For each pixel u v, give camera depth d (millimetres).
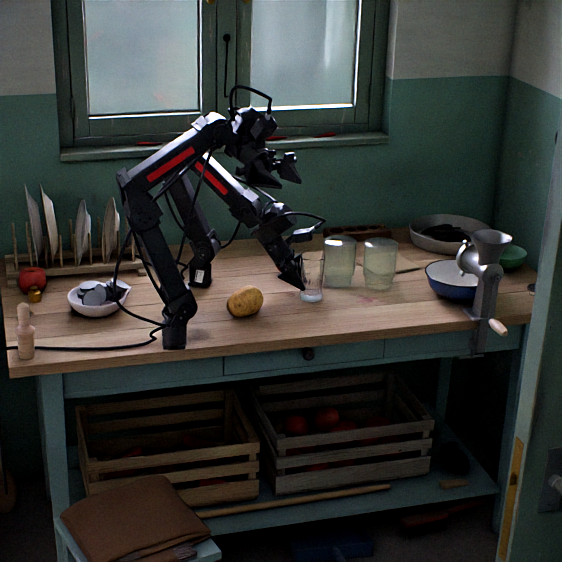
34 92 2842
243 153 2315
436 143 3237
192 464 3012
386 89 3161
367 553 3022
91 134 2995
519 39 3121
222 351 2520
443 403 3492
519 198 3218
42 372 2415
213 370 2636
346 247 3123
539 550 1686
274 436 2927
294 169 2294
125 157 2976
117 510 2453
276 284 2857
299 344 2570
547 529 1671
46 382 2507
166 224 3111
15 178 2930
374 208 3276
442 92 3168
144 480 2532
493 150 3301
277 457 2935
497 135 3282
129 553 2310
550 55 2960
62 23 2842
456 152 3269
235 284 2850
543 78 3010
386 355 2758
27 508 3203
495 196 3370
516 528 1648
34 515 3172
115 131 3011
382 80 3164
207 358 2616
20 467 3332
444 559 3023
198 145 2294
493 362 3499
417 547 3072
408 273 2949
